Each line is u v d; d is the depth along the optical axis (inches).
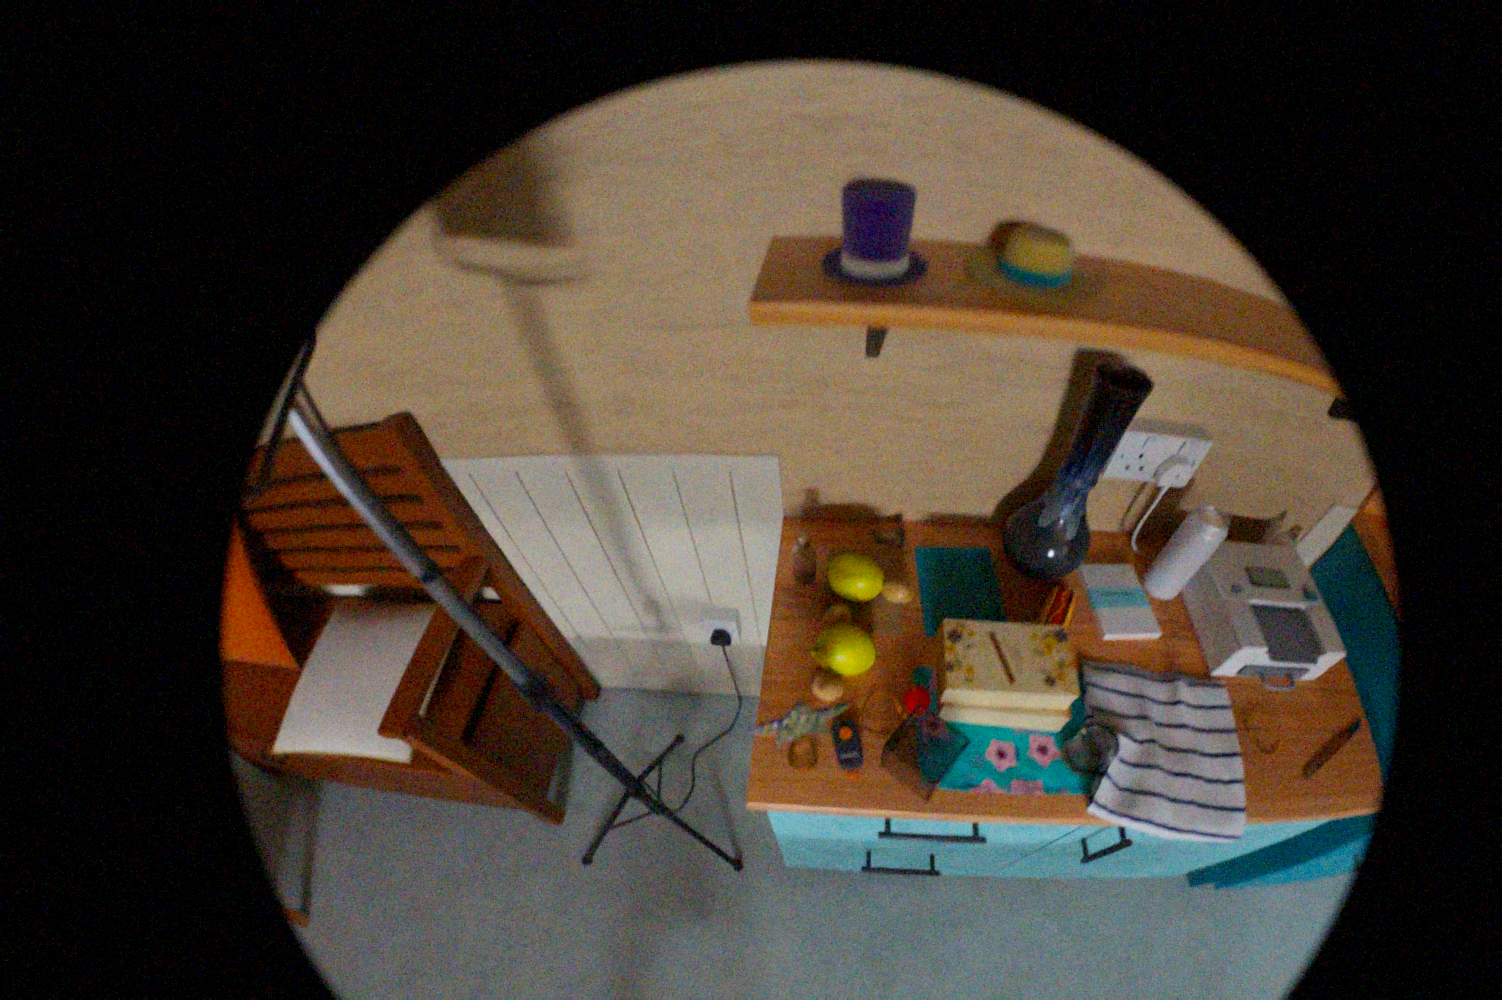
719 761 58.63
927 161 19.02
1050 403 28.46
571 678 57.13
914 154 18.83
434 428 32.02
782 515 37.37
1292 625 28.30
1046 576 32.06
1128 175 17.95
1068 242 17.86
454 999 45.05
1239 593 28.94
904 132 18.09
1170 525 35.36
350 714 37.16
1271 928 46.76
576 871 52.23
